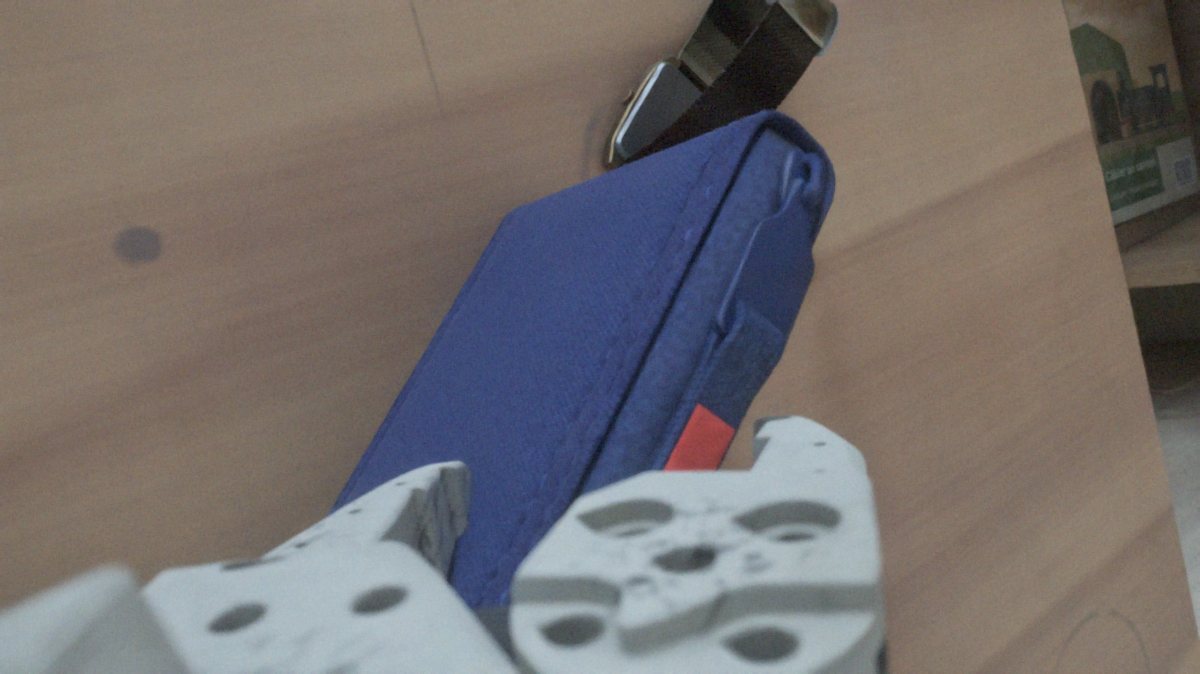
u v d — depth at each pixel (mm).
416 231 195
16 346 155
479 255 203
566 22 218
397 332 192
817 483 58
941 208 291
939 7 297
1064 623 317
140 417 165
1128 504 344
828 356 260
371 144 191
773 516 53
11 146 156
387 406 190
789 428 113
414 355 194
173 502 167
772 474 64
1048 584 313
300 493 179
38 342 157
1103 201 345
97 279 162
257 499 175
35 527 155
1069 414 325
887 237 276
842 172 267
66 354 159
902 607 272
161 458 166
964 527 290
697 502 54
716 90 206
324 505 182
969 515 291
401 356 192
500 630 56
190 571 58
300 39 184
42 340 157
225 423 173
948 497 286
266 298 178
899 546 272
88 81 163
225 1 176
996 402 302
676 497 55
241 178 176
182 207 170
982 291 301
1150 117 910
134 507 163
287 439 179
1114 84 875
